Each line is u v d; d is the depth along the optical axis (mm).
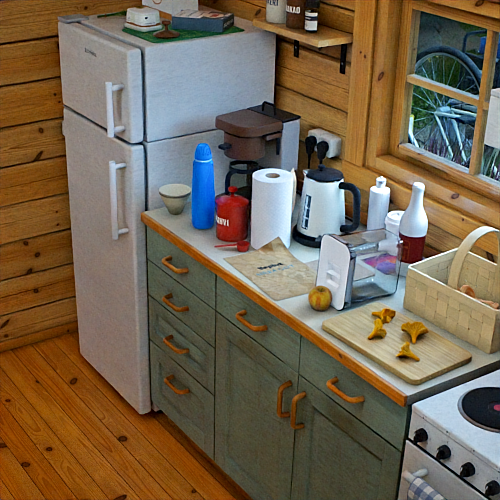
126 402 3912
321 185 2973
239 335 2977
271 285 2825
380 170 3085
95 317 3875
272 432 2965
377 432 2491
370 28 2913
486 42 2630
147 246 3365
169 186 3293
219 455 3321
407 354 2428
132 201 3301
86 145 3501
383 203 2997
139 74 3093
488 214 2733
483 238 2748
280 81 3414
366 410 2508
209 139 3349
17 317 4225
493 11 2510
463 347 2525
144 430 3746
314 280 2846
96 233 3638
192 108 3256
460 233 2823
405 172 2986
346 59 3076
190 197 3416
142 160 3244
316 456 2785
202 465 3558
